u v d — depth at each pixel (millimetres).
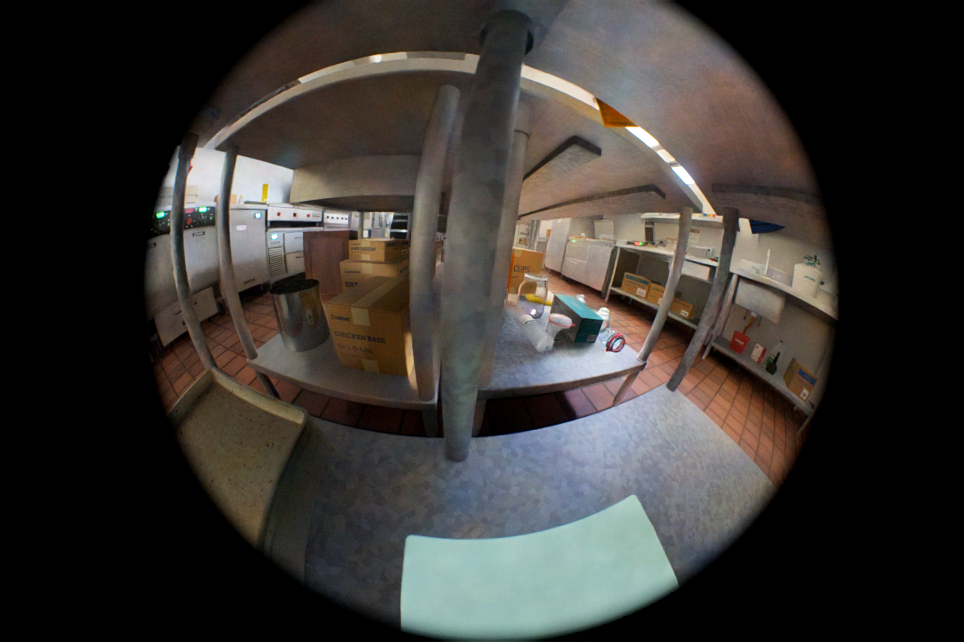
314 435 129
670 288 436
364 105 177
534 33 57
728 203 168
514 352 544
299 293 343
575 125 234
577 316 642
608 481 171
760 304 427
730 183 128
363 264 626
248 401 94
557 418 561
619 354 572
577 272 3019
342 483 121
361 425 402
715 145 88
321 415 369
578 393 691
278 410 118
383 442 216
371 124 247
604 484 167
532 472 207
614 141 240
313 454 112
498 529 116
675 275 418
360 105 174
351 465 155
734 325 864
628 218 2549
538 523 122
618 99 130
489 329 334
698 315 1366
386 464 181
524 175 572
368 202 670
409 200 661
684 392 604
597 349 602
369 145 342
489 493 170
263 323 624
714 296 271
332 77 86
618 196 478
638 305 2381
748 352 598
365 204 717
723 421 316
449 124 201
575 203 722
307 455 102
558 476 197
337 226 1973
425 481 173
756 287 469
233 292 179
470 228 111
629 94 111
